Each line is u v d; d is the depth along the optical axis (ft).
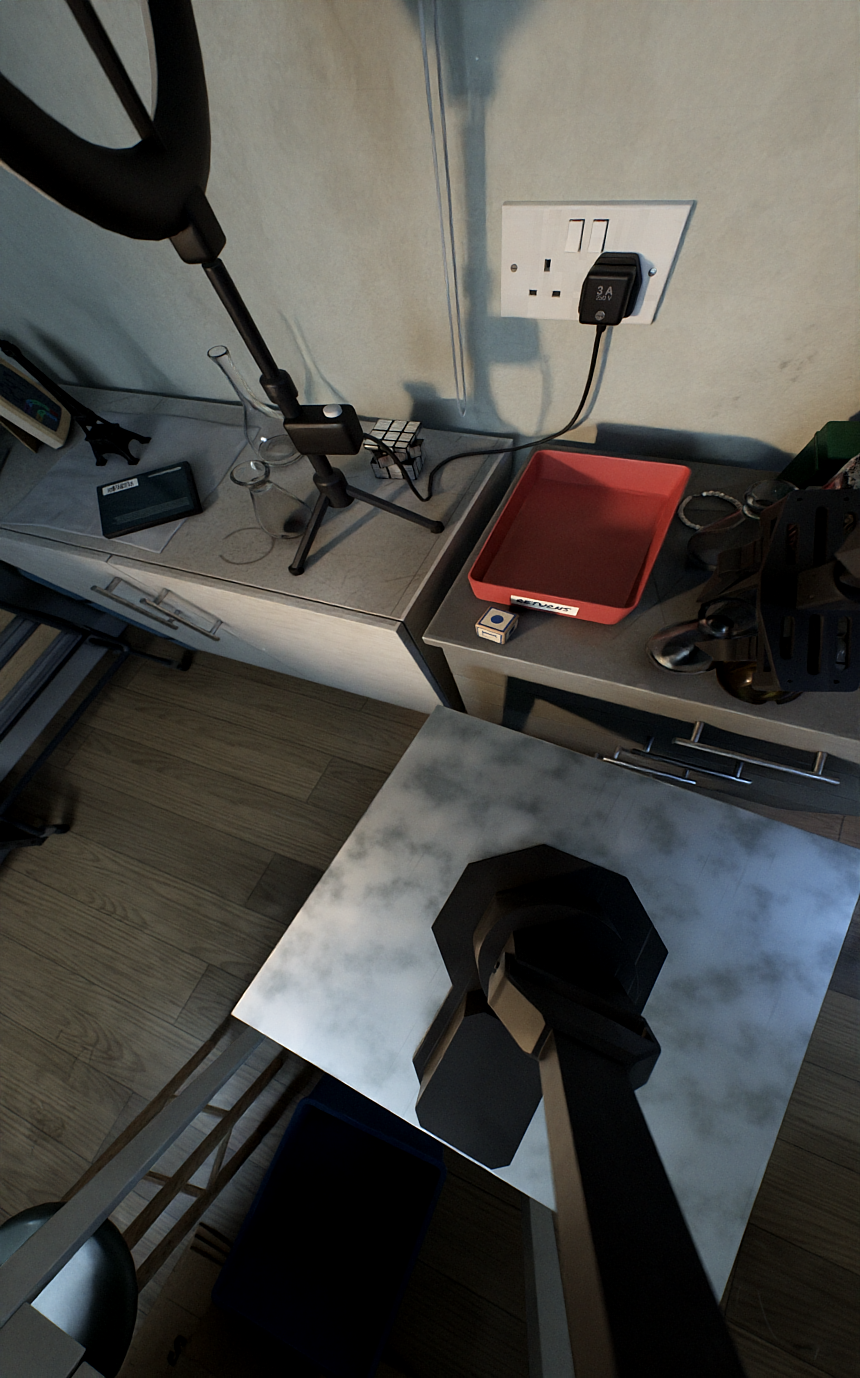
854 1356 2.450
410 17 0.896
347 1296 2.662
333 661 2.632
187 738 4.392
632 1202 0.490
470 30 0.890
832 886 1.310
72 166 0.592
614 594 1.501
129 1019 3.543
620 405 1.590
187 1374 2.428
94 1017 3.582
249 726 4.350
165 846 4.021
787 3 0.762
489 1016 1.163
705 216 1.049
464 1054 1.140
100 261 1.656
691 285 1.187
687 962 1.290
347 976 1.392
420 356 1.640
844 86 0.824
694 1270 0.438
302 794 4.029
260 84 1.058
